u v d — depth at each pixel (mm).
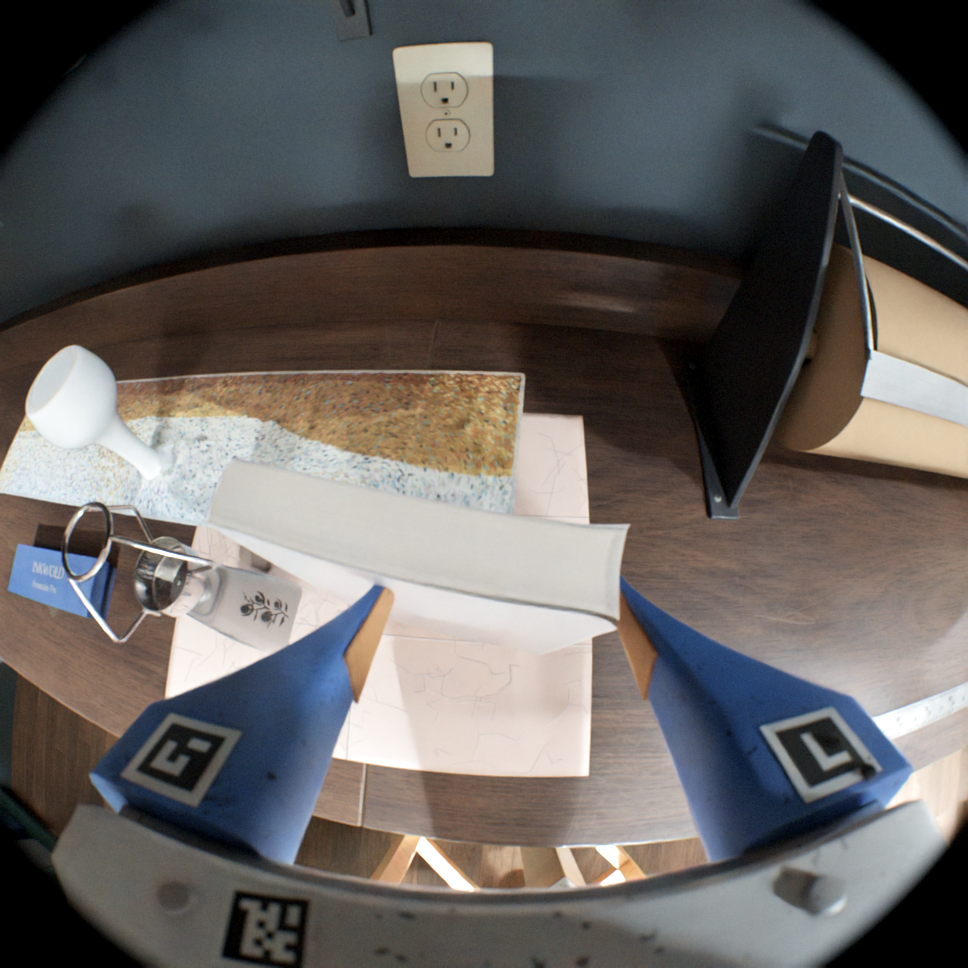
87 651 268
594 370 376
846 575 284
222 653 275
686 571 296
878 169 188
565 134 250
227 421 364
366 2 152
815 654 260
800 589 283
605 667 270
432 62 199
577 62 194
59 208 254
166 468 337
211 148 248
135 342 431
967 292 240
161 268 354
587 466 334
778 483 323
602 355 384
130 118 196
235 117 226
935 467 209
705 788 56
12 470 356
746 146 223
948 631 247
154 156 240
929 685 229
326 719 76
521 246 322
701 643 87
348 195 311
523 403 361
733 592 286
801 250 197
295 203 315
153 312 388
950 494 310
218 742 57
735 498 302
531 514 318
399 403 363
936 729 208
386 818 228
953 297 256
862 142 175
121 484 339
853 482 321
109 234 308
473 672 271
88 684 255
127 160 234
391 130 255
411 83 214
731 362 309
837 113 164
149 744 52
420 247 328
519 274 348
